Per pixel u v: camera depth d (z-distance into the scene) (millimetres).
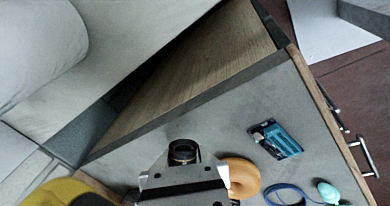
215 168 167
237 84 250
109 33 233
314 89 232
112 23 225
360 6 734
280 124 273
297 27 995
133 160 395
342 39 993
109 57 254
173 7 203
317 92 234
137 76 805
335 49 1028
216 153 336
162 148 354
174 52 830
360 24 775
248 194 323
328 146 282
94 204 62
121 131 449
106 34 235
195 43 662
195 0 195
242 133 296
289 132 279
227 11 718
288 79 229
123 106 672
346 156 288
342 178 319
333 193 310
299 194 367
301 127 269
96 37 239
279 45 258
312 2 919
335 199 311
